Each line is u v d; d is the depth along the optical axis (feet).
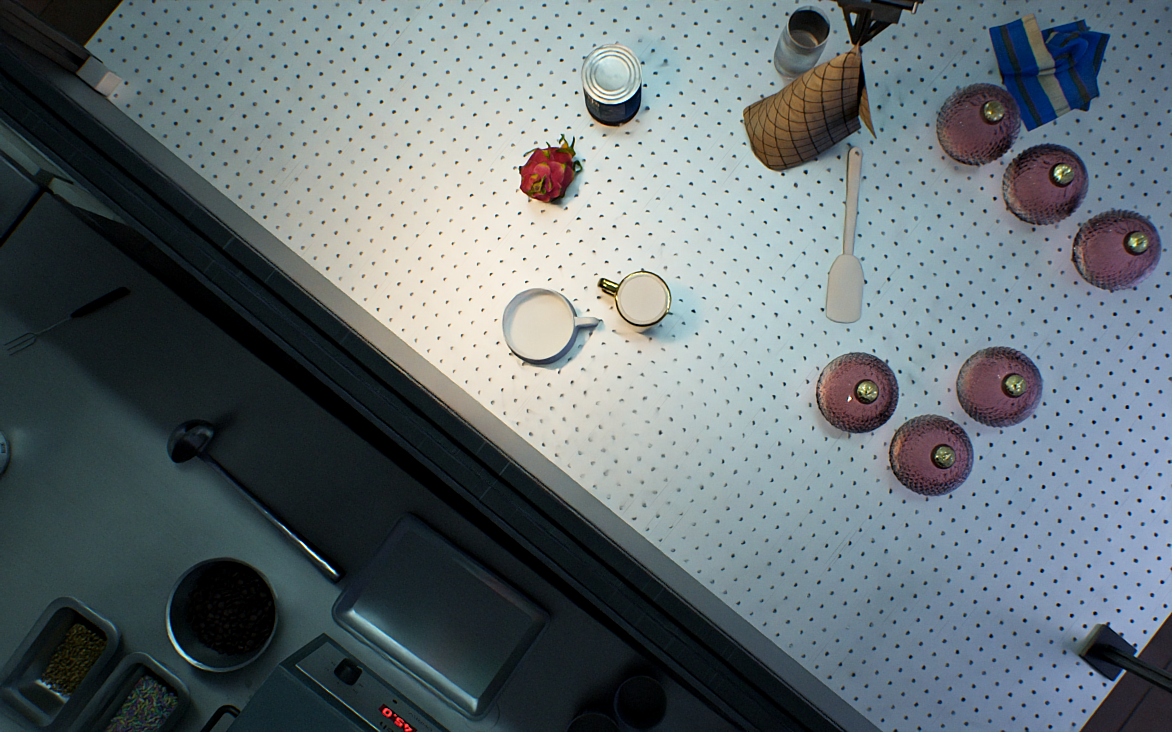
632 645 4.499
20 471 4.534
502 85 4.994
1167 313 4.929
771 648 4.536
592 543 2.550
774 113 4.552
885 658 4.891
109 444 4.539
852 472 4.896
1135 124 4.975
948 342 4.925
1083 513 4.883
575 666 4.484
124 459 4.535
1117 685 7.381
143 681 4.451
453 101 4.991
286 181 4.974
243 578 4.395
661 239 4.954
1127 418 4.905
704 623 2.540
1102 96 4.982
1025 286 4.938
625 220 4.959
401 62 5.001
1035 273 4.941
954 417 4.907
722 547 4.880
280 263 4.076
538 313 4.920
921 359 4.922
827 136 4.656
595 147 4.990
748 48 5.000
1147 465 4.899
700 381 4.959
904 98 4.985
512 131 4.983
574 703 4.476
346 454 4.533
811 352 4.925
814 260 4.947
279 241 4.873
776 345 4.927
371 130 4.985
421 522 4.465
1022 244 4.948
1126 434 4.901
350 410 5.016
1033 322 4.929
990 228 4.952
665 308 4.641
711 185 4.967
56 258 4.581
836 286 4.905
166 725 4.267
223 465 4.532
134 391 4.550
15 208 4.592
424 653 4.483
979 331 4.927
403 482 4.526
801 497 4.891
